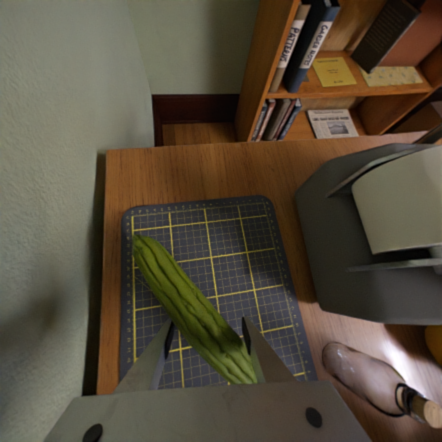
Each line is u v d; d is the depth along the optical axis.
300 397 0.087
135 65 0.735
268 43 0.735
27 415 0.157
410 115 1.539
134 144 0.577
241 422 0.077
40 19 0.229
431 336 0.239
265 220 0.283
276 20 0.667
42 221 0.189
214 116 1.265
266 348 0.145
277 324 0.240
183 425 0.076
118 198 0.272
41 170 0.196
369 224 0.143
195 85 1.069
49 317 0.185
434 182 0.115
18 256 0.161
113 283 0.237
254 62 0.879
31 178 0.182
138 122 0.666
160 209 0.271
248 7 0.807
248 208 0.286
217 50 0.928
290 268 0.267
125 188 0.278
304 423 0.078
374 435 0.219
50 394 0.180
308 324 0.247
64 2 0.288
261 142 0.332
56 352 0.190
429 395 0.237
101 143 0.344
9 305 0.150
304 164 0.327
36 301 0.173
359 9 0.856
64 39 0.273
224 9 0.801
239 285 0.250
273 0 0.675
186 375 0.213
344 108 1.360
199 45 0.898
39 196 0.189
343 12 0.855
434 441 0.223
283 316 0.244
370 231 0.144
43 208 0.192
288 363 0.228
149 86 1.037
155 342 0.151
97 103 0.348
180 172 0.296
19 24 0.197
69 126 0.253
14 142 0.170
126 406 0.083
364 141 0.360
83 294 0.240
